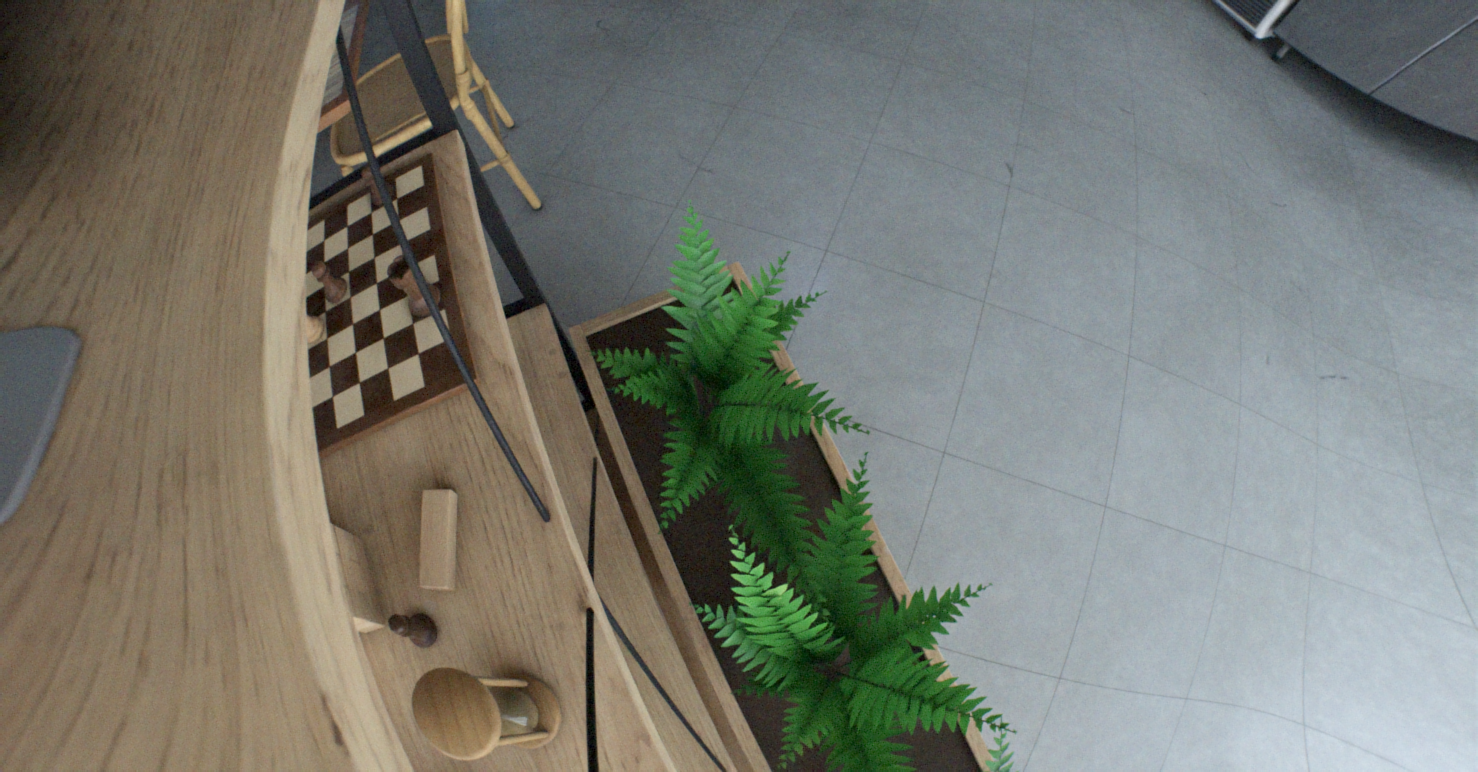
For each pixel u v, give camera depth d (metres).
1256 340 1.542
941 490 1.410
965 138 1.825
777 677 0.740
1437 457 1.359
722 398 0.915
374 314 0.536
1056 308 1.588
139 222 0.164
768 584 0.665
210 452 0.125
